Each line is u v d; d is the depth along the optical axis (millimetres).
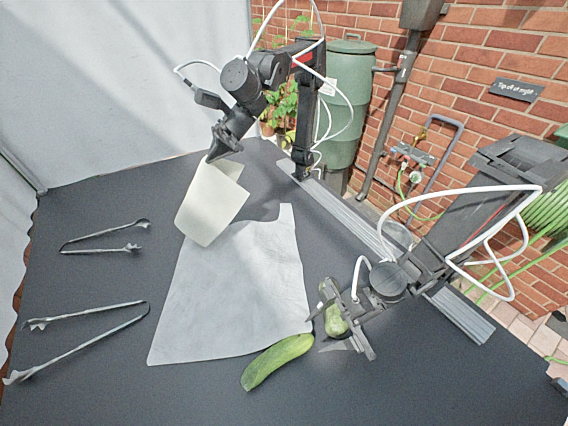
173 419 414
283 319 537
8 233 637
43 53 681
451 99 1326
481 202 329
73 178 906
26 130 754
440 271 417
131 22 748
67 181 899
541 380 470
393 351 502
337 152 1789
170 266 645
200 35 860
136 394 438
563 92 976
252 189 908
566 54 932
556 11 915
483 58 1145
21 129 746
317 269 649
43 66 696
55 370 463
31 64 684
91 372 462
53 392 438
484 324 529
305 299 578
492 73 1138
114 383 450
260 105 482
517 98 1092
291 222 774
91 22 697
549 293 1280
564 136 900
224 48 936
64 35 688
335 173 1979
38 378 453
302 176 914
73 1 655
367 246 714
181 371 467
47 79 717
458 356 498
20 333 511
